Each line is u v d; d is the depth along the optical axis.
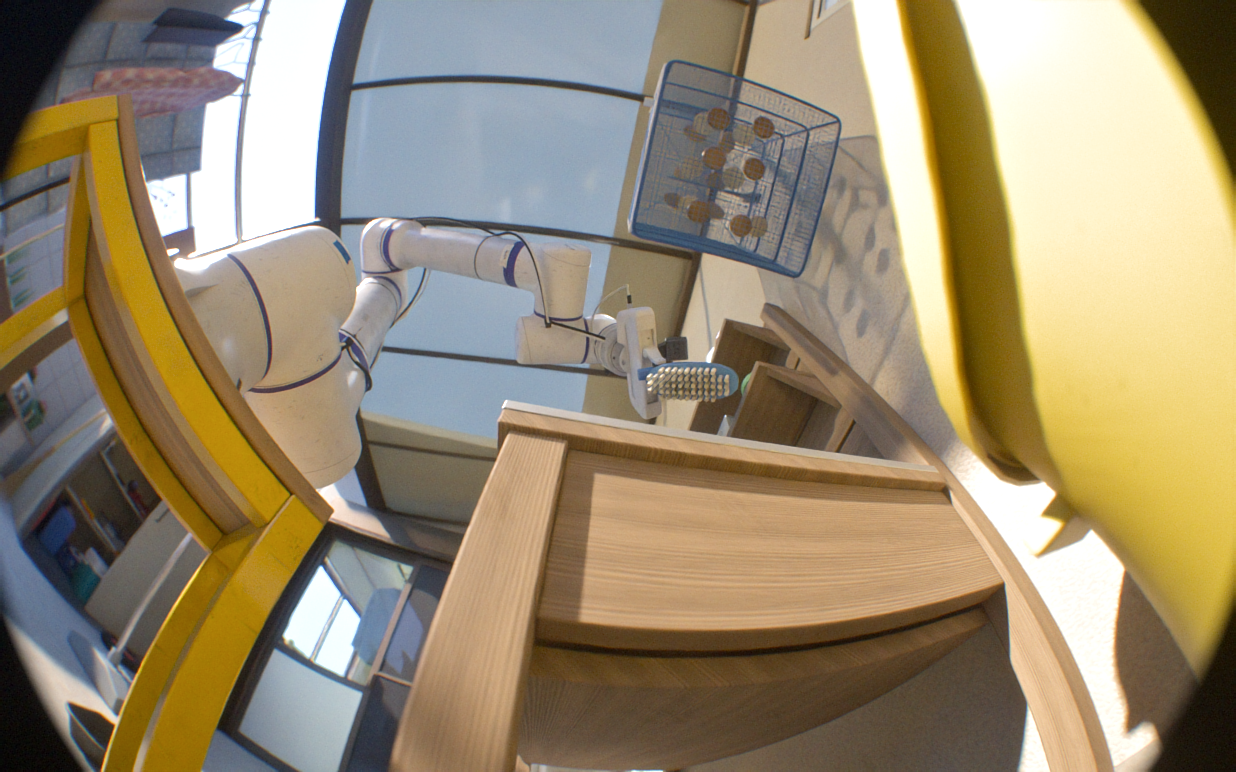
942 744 0.174
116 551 0.693
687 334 1.922
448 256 0.709
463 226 1.698
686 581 0.186
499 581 0.158
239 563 0.129
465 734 0.092
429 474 3.259
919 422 0.404
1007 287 0.056
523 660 0.127
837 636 0.178
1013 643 0.145
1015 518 0.221
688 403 1.681
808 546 0.219
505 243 0.680
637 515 0.225
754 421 0.664
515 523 0.191
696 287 1.876
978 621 0.186
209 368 0.142
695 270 1.904
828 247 0.689
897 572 0.201
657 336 2.526
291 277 0.283
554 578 0.174
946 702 0.206
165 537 1.038
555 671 0.159
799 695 0.197
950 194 0.062
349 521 2.387
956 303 0.081
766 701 0.196
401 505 2.853
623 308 2.431
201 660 0.071
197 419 0.127
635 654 0.213
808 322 0.756
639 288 2.359
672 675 0.166
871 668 0.181
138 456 0.159
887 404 0.461
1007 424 0.083
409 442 3.069
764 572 0.197
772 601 0.179
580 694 0.171
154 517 0.969
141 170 0.070
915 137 0.055
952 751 0.155
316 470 0.388
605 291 2.375
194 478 0.200
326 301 0.345
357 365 0.481
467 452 3.095
